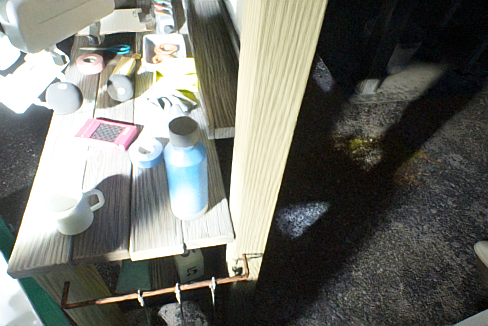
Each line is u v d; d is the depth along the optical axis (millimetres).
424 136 2333
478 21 2995
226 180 1961
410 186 2011
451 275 1638
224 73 788
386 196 1948
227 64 816
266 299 1503
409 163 2144
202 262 1171
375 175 2056
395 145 2254
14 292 794
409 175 2073
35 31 511
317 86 2689
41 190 854
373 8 3806
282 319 1449
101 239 769
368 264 1648
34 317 759
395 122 2423
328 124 2369
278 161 625
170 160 666
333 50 3103
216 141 2186
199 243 791
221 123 664
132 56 1304
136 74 1233
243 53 509
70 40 2955
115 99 1088
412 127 2394
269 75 475
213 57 835
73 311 953
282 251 1667
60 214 706
